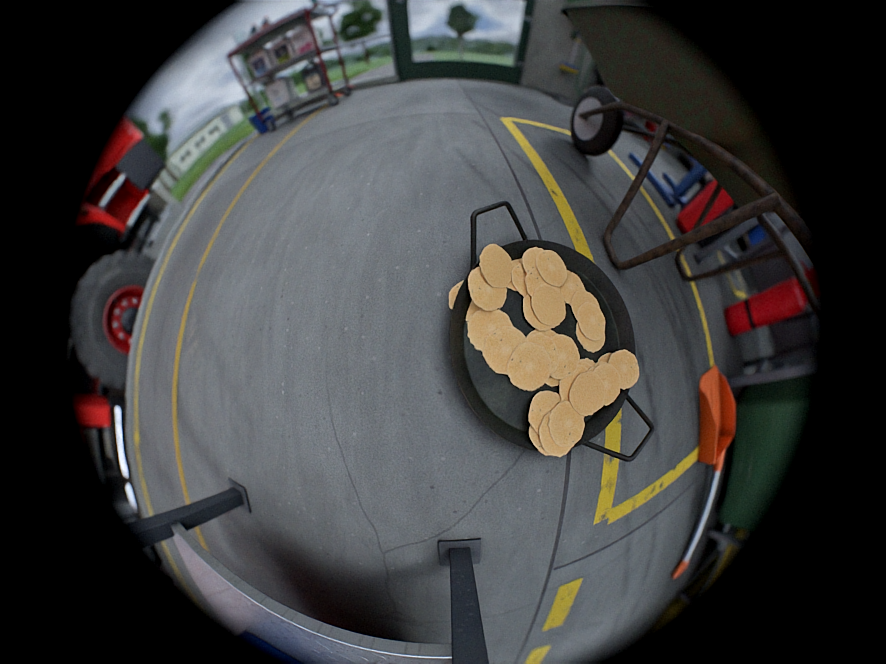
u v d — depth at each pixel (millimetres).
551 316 342
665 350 320
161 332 350
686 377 292
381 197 449
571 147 586
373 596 154
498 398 309
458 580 136
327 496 251
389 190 457
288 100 751
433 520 244
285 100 737
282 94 668
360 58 46855
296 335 346
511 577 180
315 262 395
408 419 304
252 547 156
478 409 285
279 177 549
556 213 433
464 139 552
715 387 259
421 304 361
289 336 346
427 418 305
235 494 199
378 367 330
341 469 273
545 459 275
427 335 345
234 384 310
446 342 341
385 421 303
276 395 309
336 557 196
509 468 275
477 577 187
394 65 938
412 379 324
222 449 253
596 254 397
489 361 323
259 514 208
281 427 290
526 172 487
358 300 365
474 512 249
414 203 438
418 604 151
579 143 536
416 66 948
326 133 663
